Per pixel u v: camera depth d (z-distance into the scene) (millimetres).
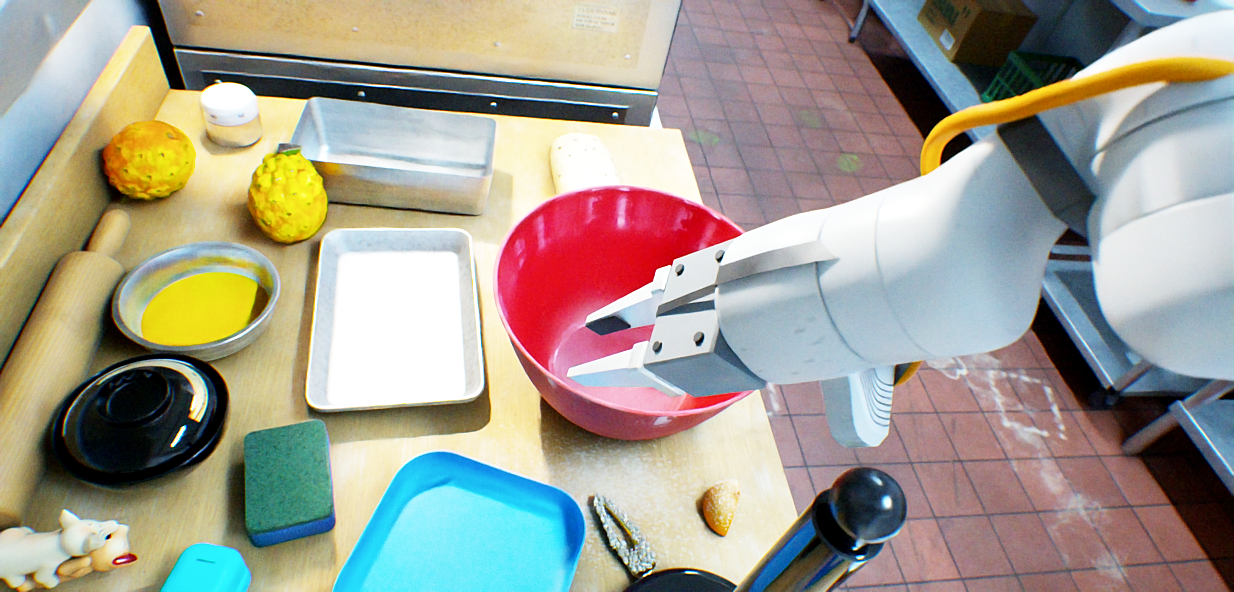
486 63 1043
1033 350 2237
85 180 735
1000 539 1748
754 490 697
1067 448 1988
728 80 3027
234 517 588
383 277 789
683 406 734
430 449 661
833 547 333
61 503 570
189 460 550
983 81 2918
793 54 3305
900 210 250
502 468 635
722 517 648
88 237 743
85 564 504
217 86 864
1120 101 200
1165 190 184
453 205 859
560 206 718
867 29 3652
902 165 2829
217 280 720
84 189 733
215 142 881
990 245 234
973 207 233
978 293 233
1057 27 3060
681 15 3359
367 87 1046
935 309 239
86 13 821
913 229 242
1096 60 2866
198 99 935
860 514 314
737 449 725
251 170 864
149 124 744
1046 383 2148
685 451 712
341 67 1018
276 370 687
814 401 1931
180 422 554
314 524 575
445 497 631
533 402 717
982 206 233
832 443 1848
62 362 602
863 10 3379
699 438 725
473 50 1023
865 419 323
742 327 299
